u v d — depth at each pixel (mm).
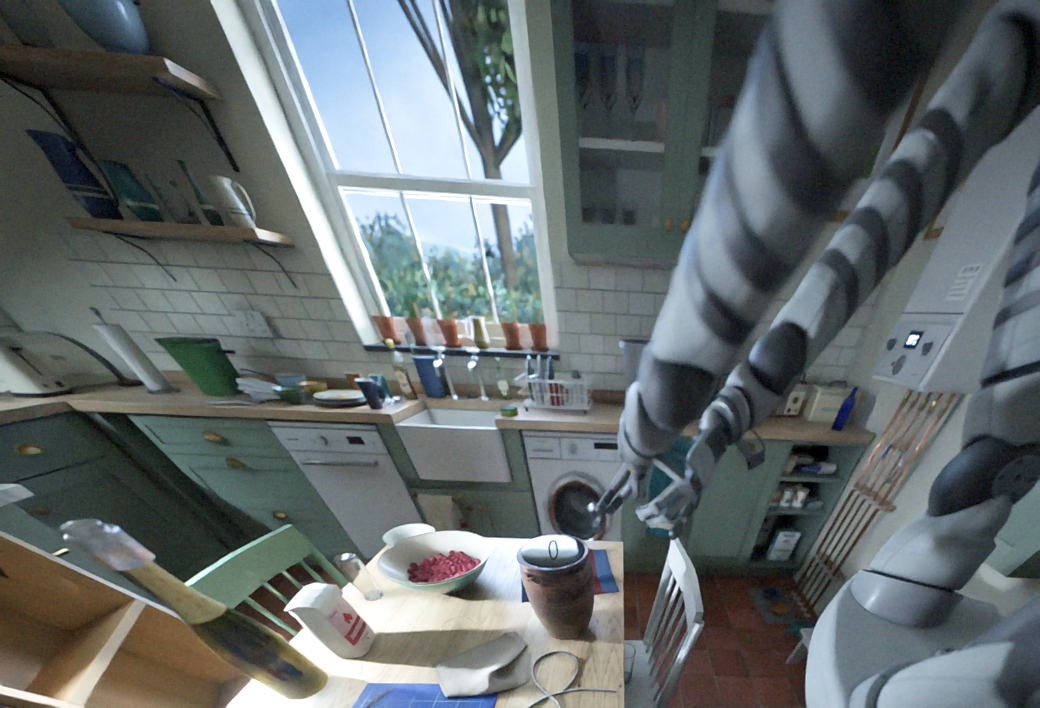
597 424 1570
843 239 333
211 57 1134
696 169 1162
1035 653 222
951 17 123
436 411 1827
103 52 1025
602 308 1614
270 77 1245
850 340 1716
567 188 1190
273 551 800
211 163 1295
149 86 1128
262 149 1272
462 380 1830
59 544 961
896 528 1513
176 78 1077
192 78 1103
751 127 157
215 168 1304
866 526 1604
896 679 354
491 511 1936
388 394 1736
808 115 145
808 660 551
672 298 235
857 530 1760
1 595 691
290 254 1471
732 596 2212
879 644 487
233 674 1027
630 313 1629
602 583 878
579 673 674
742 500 1898
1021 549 939
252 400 1580
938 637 503
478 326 1679
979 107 280
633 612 2056
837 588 1916
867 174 1324
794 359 383
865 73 131
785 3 134
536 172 1410
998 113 283
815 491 2079
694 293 217
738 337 233
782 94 143
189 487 1860
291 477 1771
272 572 803
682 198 1209
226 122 1228
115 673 809
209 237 1349
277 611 1937
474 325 1676
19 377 1430
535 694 633
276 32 1207
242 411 1515
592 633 758
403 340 1824
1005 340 374
